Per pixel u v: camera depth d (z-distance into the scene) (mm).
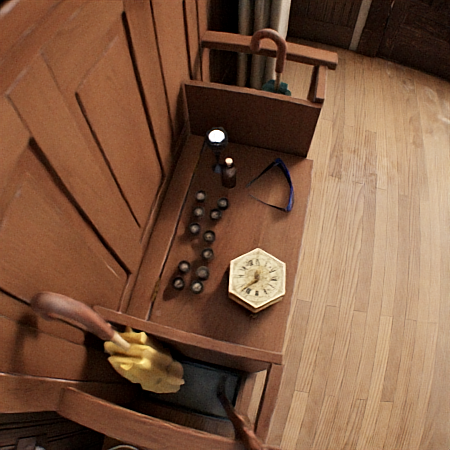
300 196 915
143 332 573
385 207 1428
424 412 1053
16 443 417
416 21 1561
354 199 1443
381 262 1322
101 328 416
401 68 1861
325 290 1276
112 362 536
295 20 1813
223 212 893
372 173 1502
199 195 895
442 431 1009
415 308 1237
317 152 1544
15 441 416
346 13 1670
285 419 1074
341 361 1160
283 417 1077
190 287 786
